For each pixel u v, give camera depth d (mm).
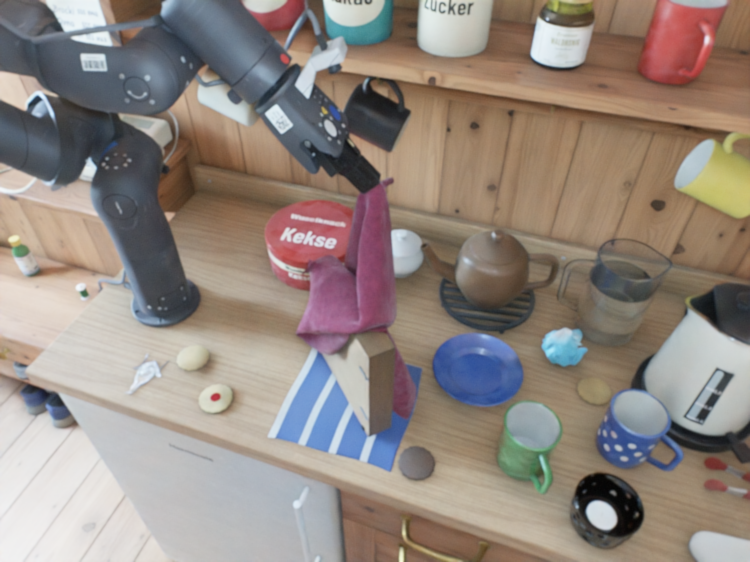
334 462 863
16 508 1732
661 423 825
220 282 1138
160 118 1279
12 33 623
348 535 1064
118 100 615
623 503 793
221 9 604
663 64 721
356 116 906
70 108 876
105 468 1823
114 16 876
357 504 958
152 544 1655
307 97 675
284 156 1232
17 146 800
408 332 1045
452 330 1048
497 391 940
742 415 831
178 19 602
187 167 1346
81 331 1048
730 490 812
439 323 1060
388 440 888
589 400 933
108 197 858
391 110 904
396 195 1201
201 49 624
